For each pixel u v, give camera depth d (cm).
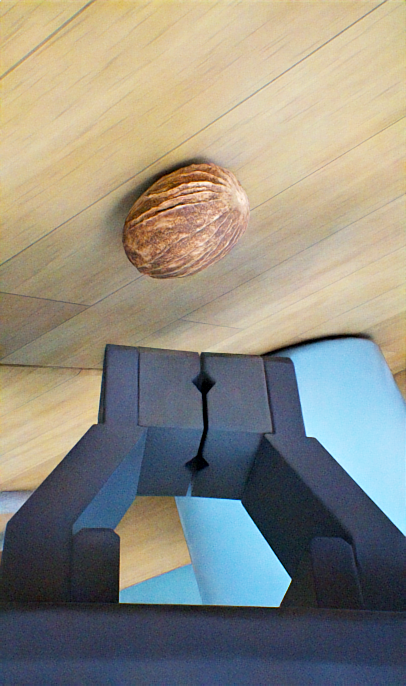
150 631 8.7
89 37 11.9
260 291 25.4
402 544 10.8
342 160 18.5
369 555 10.6
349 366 33.2
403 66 15.6
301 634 8.9
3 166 14.2
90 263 19.1
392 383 34.9
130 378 12.1
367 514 11.0
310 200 20.0
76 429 34.6
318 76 14.9
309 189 19.4
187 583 58.0
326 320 31.5
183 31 12.4
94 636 8.5
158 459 12.2
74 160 14.7
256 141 16.3
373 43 14.5
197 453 12.2
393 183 20.8
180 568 58.4
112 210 17.0
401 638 9.1
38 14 11.1
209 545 32.8
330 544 10.6
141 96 13.6
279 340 32.0
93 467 10.9
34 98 12.7
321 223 21.7
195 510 33.5
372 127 17.5
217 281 23.2
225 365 12.7
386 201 21.8
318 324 31.7
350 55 14.6
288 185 18.7
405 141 18.7
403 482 31.8
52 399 29.0
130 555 57.8
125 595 60.7
